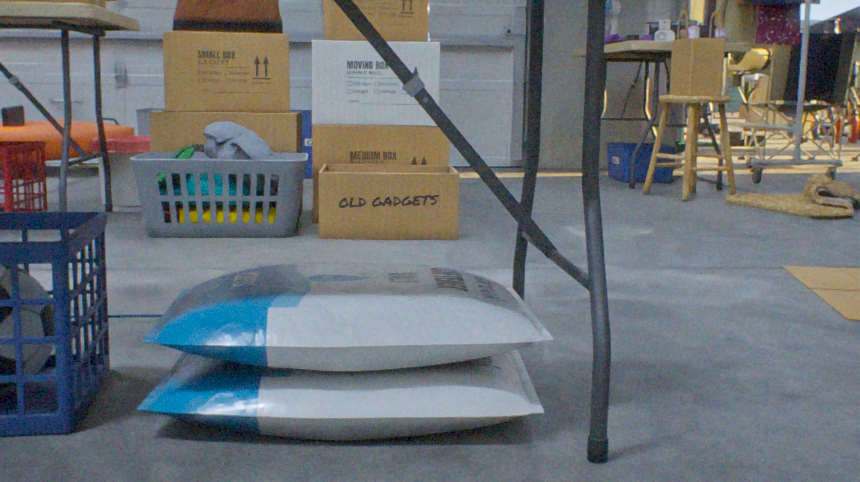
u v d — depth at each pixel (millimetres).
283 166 3106
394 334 1322
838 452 1355
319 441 1366
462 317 1347
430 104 1516
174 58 3391
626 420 1473
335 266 1594
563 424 1451
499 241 3175
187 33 3385
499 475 1256
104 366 1628
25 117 5785
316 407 1328
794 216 3935
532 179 1771
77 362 1424
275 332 1310
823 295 2389
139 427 1411
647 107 6174
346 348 1307
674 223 3672
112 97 5812
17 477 1226
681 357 1826
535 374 1703
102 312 1614
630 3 6062
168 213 3215
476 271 2650
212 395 1345
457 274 1542
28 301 1339
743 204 4225
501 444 1366
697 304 2282
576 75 6102
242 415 1469
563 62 6082
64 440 1355
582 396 1585
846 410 1535
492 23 5944
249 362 1333
